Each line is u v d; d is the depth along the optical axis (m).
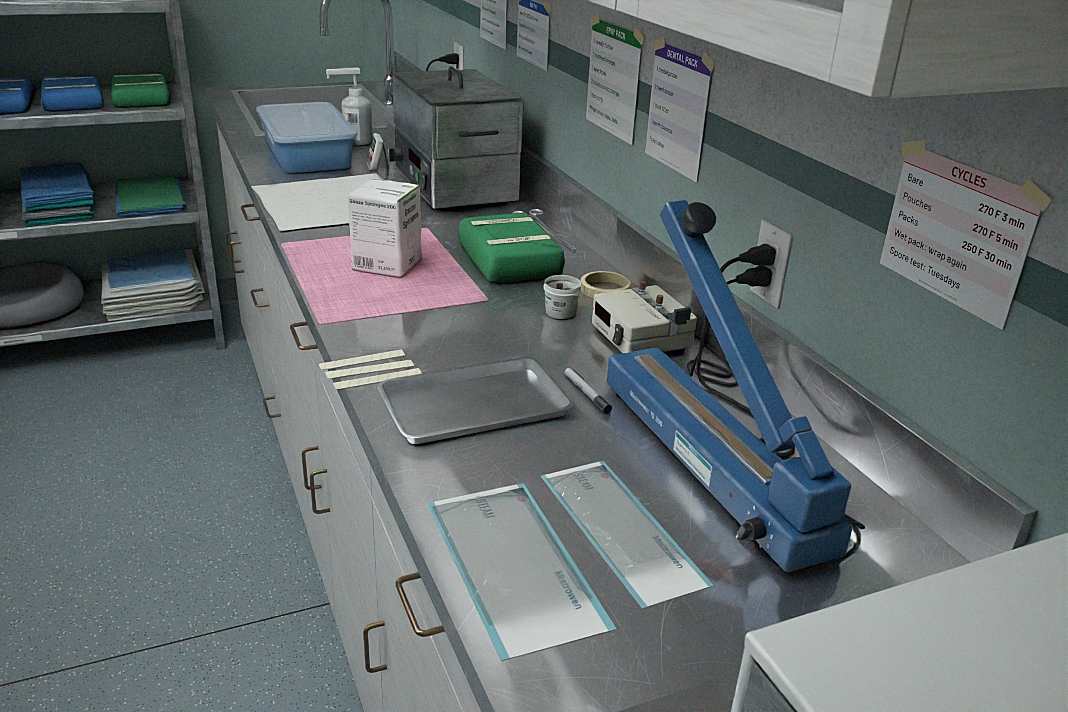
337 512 1.745
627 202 1.722
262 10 3.211
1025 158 0.934
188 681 2.003
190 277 3.213
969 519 1.048
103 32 3.052
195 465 2.690
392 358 1.418
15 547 2.352
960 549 1.067
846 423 1.217
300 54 3.327
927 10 0.675
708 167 1.458
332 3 3.290
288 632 2.139
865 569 1.038
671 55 1.501
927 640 0.551
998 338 0.998
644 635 0.936
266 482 2.633
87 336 3.347
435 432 1.208
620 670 0.894
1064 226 0.905
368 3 3.253
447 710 1.122
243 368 3.193
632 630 0.941
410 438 1.209
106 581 2.259
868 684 0.519
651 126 1.593
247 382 3.112
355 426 1.300
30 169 3.086
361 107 2.357
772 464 1.114
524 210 2.027
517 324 1.538
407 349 1.445
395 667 1.415
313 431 1.889
